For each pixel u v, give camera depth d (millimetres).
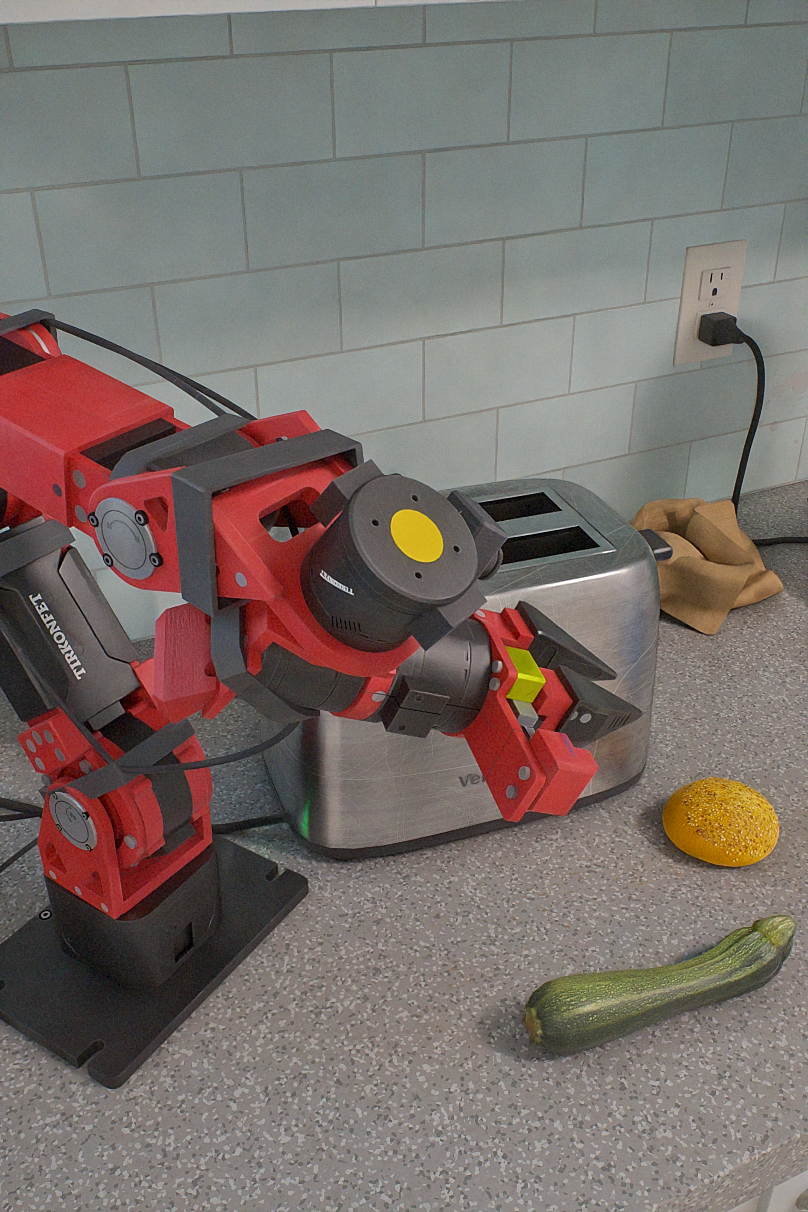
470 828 795
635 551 761
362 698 501
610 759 811
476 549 496
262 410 971
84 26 783
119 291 875
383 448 1039
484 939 729
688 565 1005
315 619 460
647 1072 646
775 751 887
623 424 1145
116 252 861
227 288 910
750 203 1087
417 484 460
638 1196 585
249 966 712
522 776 487
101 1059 645
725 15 984
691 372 1152
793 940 727
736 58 1008
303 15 839
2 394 538
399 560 435
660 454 1185
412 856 793
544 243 1012
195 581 469
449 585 442
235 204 882
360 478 451
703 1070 647
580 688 536
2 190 808
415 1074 646
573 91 957
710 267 1097
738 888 765
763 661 991
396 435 1039
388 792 757
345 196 916
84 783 616
